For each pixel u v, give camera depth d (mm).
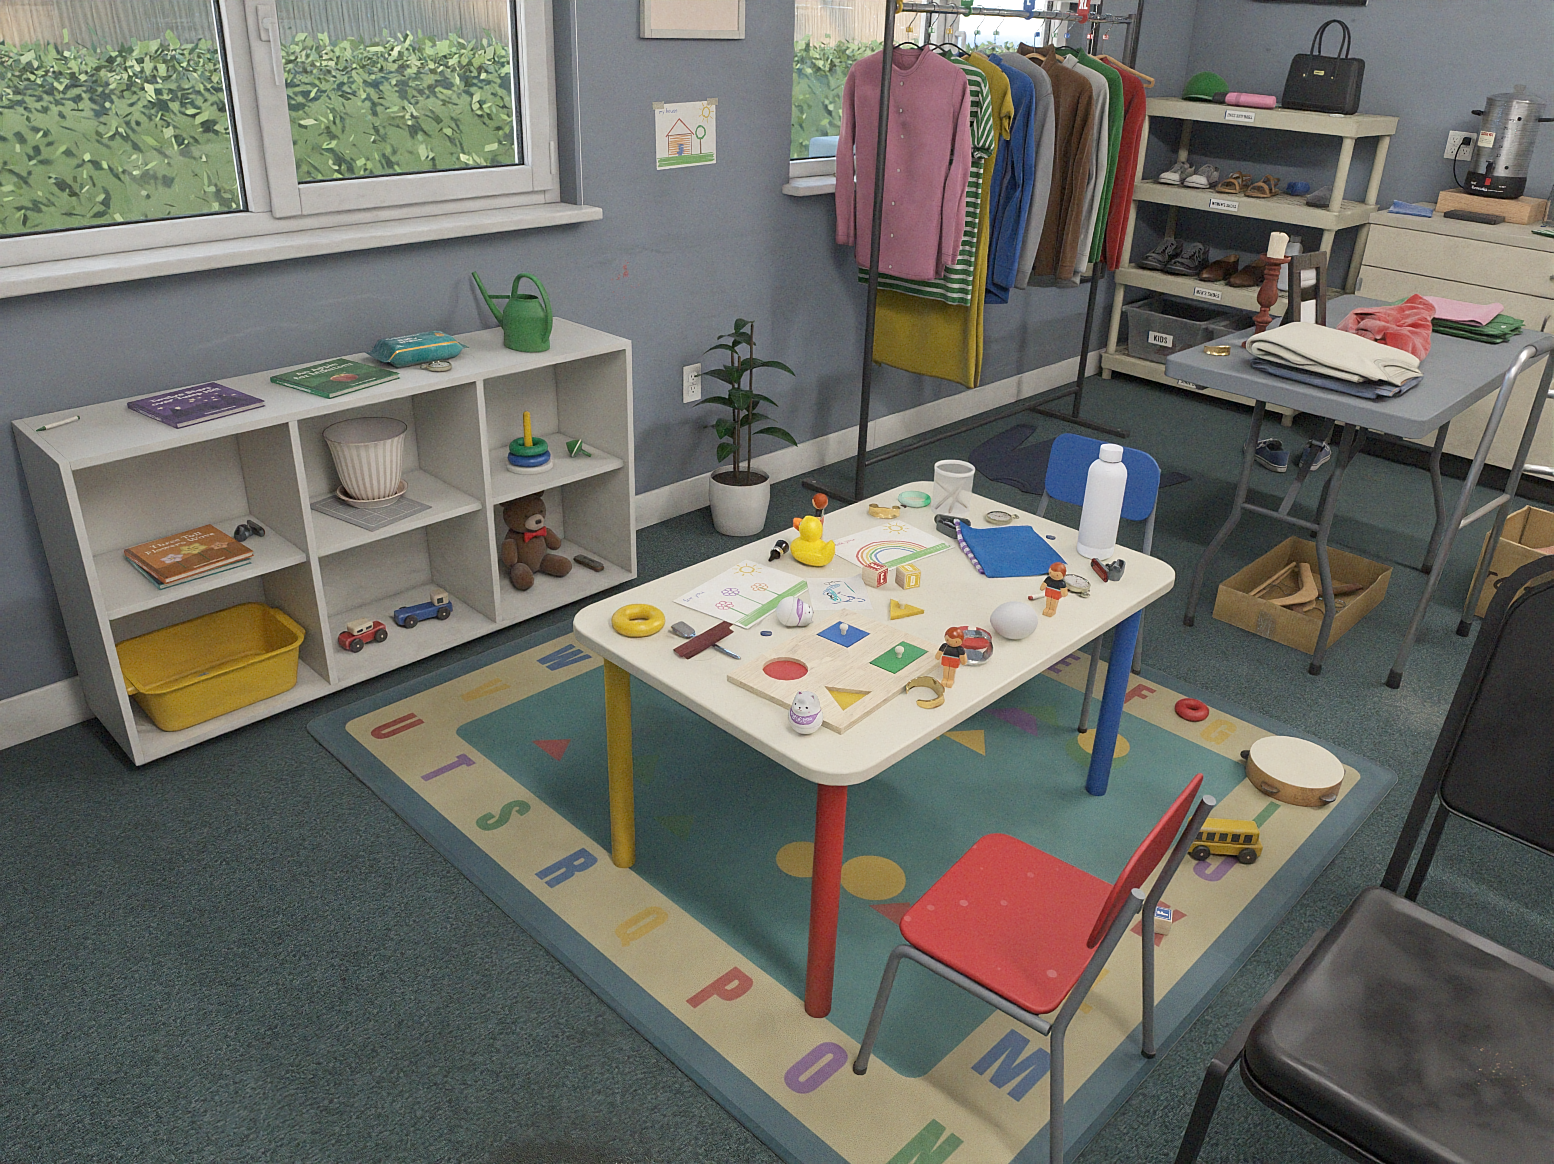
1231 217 5076
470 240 2838
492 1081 1724
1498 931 2073
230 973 1892
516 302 2732
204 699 2417
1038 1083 1746
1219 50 4890
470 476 2753
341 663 2685
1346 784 2468
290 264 2539
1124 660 2261
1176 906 2110
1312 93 4429
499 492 2807
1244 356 2806
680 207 3273
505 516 3012
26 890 2043
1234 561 3502
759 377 3740
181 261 2305
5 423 2234
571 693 2700
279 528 2535
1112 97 3699
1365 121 4213
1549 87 4093
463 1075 1731
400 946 1966
